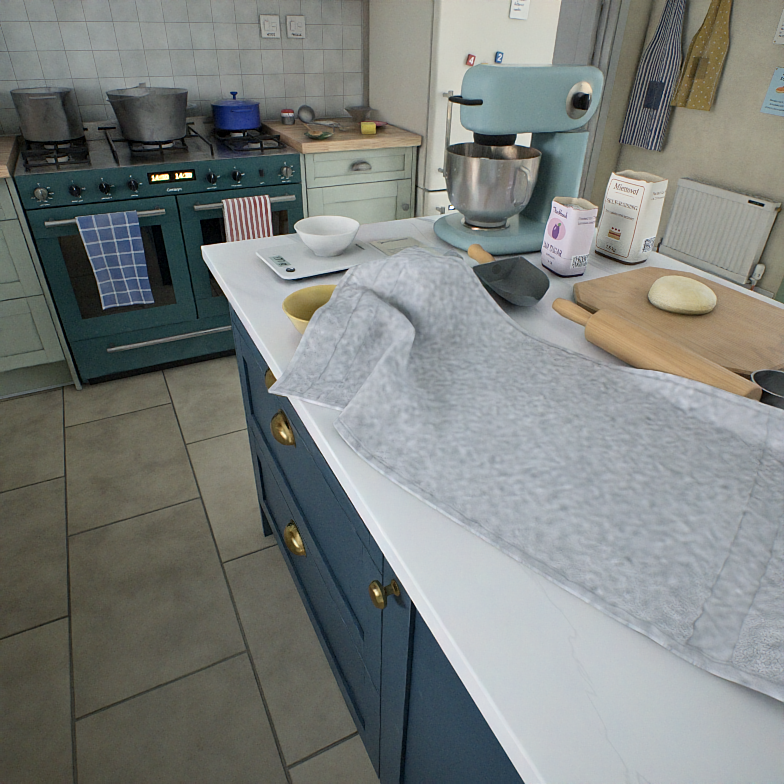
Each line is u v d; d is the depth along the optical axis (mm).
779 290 3064
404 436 657
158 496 1842
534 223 1270
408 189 2579
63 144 2205
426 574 501
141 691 1307
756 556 519
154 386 2388
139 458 1998
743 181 3107
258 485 1562
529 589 490
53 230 1976
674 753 380
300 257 1108
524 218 1301
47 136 2114
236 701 1292
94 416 2201
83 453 2014
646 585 490
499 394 739
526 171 1094
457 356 821
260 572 1599
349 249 1152
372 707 936
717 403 687
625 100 3599
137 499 1829
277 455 1229
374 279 873
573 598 483
